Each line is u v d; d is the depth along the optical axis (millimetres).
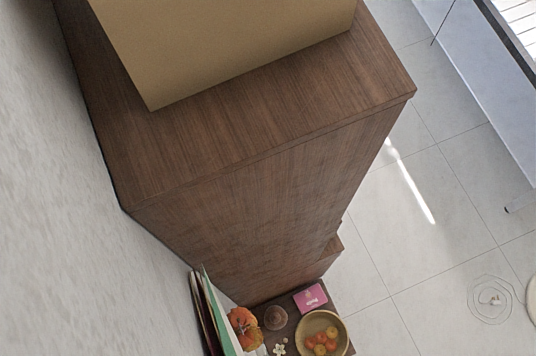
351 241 2264
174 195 433
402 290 2184
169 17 339
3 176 204
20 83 281
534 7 1807
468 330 2122
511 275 2201
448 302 2164
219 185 459
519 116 2215
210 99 445
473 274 2204
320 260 1471
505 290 2178
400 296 2175
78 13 480
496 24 1809
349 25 461
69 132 347
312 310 2015
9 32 301
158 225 492
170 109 442
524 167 2129
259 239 778
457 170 2378
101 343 237
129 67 369
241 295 1438
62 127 334
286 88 448
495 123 2204
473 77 2288
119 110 442
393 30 2663
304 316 1949
